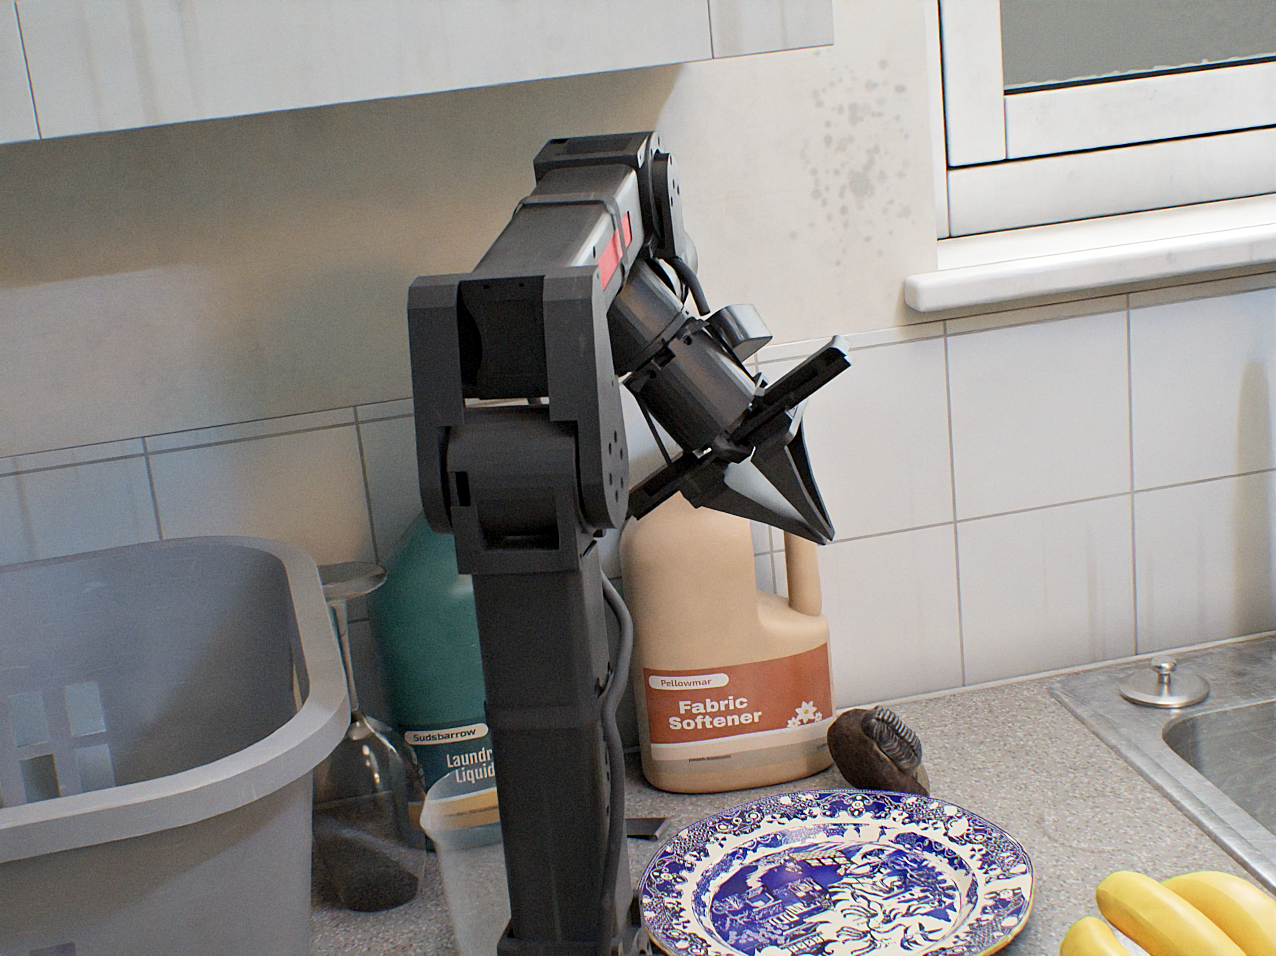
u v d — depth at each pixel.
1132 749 1.355
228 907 0.885
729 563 1.312
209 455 1.330
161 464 1.324
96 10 0.943
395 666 1.280
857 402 1.419
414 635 1.269
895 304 1.412
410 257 1.329
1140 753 1.348
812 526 1.094
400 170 1.312
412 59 0.981
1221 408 1.483
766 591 1.444
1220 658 1.496
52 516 1.318
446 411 0.826
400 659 1.277
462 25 0.981
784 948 1.140
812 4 1.016
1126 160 1.544
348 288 1.326
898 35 1.359
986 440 1.449
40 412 1.305
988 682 1.495
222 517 1.343
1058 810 1.287
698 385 1.056
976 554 1.472
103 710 1.175
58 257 1.281
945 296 1.381
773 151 1.363
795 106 1.357
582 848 0.866
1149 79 1.537
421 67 0.983
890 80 1.366
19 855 0.815
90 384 1.307
